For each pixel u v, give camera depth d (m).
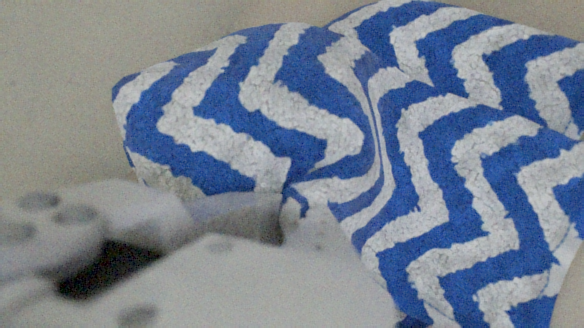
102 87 0.234
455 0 0.190
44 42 0.195
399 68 0.174
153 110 0.128
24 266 0.051
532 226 0.154
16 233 0.051
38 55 0.197
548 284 0.152
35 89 0.206
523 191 0.152
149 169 0.131
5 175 0.224
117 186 0.079
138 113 0.128
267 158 0.130
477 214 0.161
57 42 0.200
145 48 0.238
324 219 0.106
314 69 0.131
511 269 0.157
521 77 0.153
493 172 0.156
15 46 0.187
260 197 0.122
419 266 0.162
